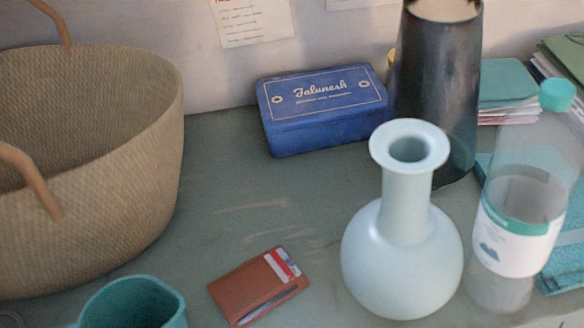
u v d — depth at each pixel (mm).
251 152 852
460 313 631
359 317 628
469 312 632
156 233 700
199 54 859
